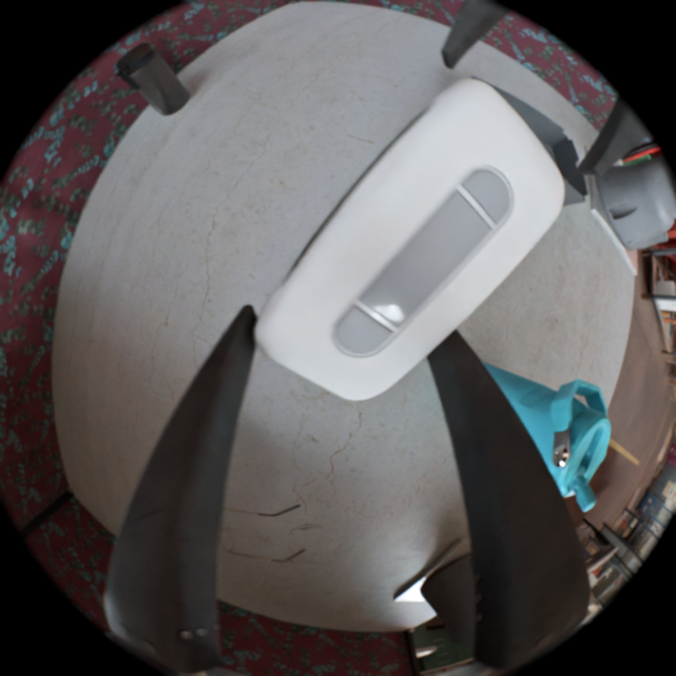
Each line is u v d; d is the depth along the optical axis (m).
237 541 0.371
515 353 0.333
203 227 0.310
